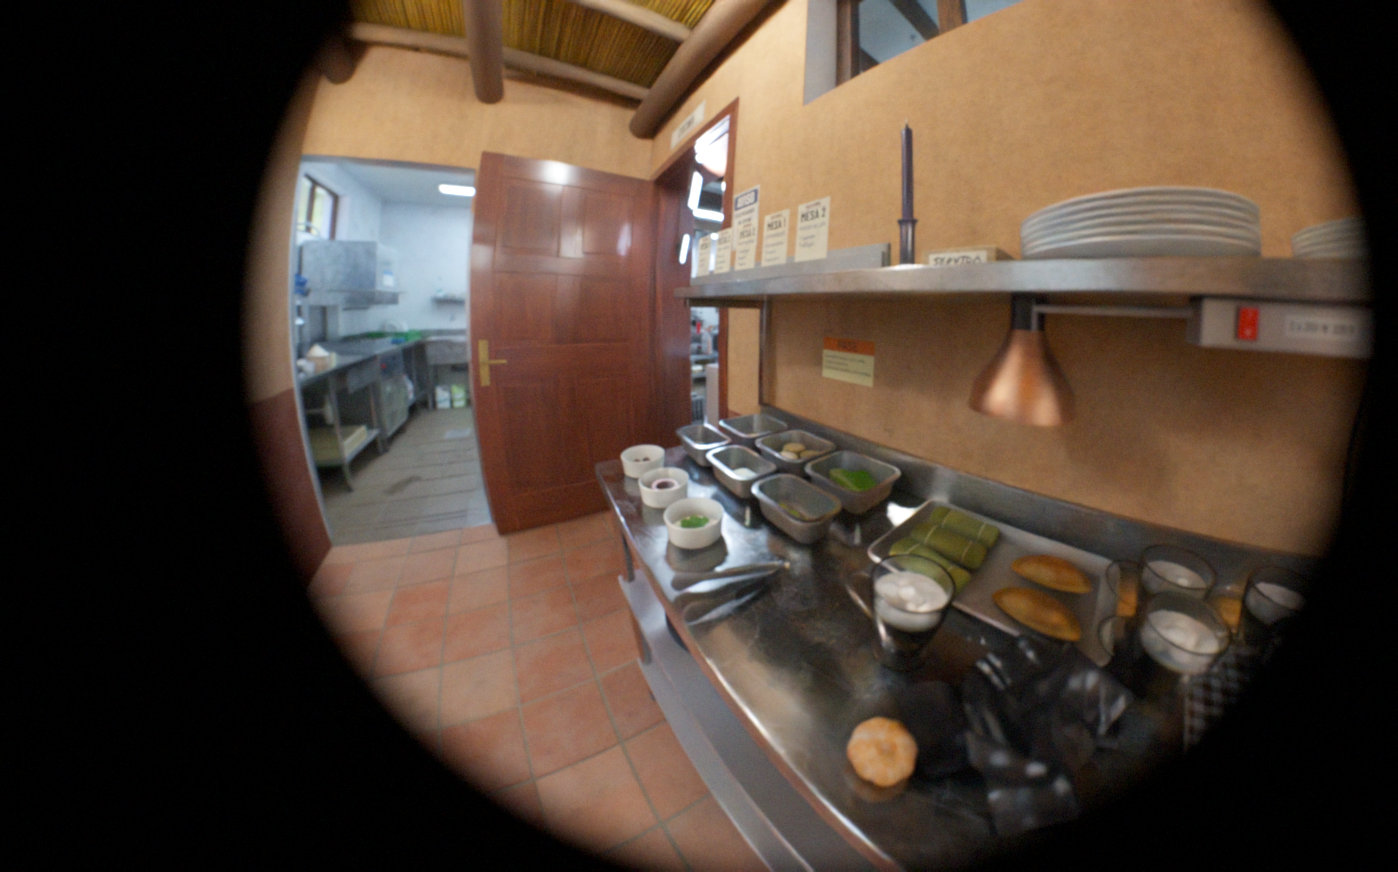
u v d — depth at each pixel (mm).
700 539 502
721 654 313
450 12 918
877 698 263
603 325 1854
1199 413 351
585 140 1804
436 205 3247
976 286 319
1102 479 450
